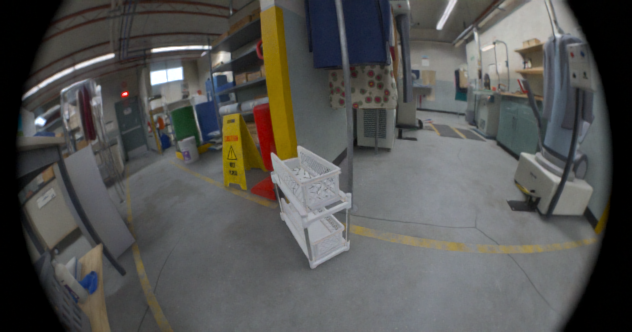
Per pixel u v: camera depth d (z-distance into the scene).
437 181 1.138
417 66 4.781
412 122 2.773
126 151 3.473
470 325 0.227
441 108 4.923
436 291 0.425
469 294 0.342
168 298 0.417
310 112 1.067
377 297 0.482
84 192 0.340
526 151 0.912
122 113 3.113
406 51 1.350
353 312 0.444
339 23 0.607
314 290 0.551
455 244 0.593
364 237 0.786
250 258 0.712
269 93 0.844
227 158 1.365
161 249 0.686
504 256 0.387
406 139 2.194
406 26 1.247
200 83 5.658
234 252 0.743
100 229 0.421
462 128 2.727
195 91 5.641
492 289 0.296
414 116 2.712
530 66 0.681
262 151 1.094
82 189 0.327
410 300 0.432
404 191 1.098
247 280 0.594
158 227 0.867
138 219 0.918
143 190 1.436
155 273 0.518
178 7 1.692
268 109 0.969
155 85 4.012
